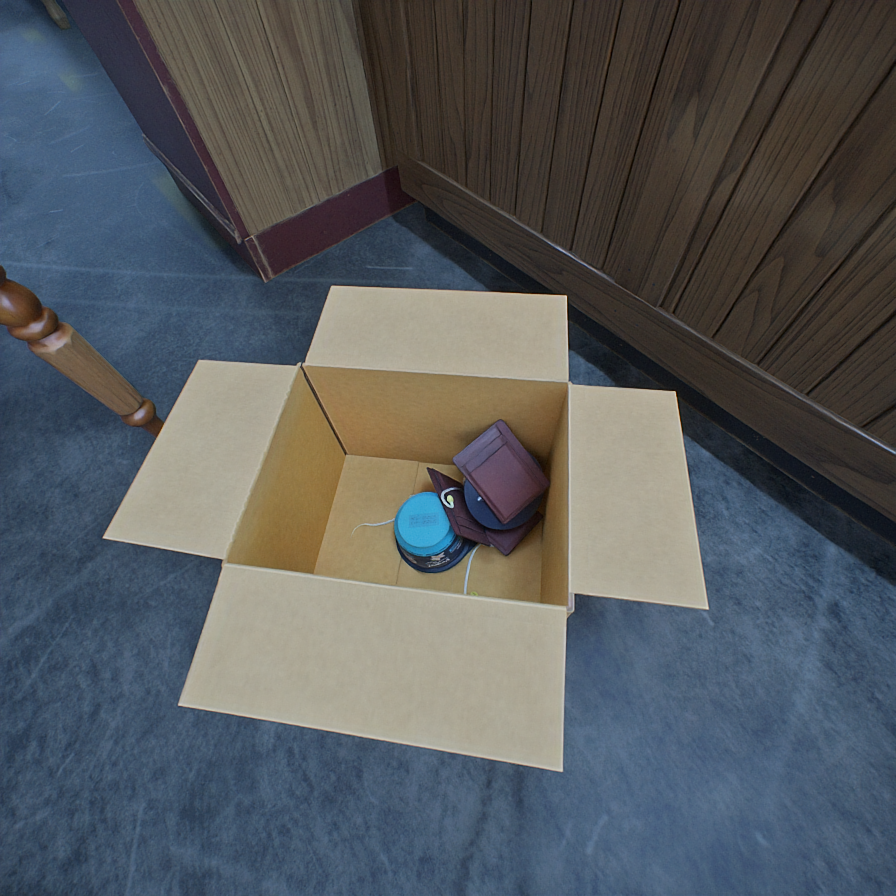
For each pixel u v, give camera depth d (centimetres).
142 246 101.5
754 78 37.6
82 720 53.2
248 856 45.9
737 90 38.8
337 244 97.2
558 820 45.7
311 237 92.2
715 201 45.7
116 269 97.7
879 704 49.2
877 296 40.0
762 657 51.9
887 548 57.3
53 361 54.2
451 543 54.9
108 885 45.8
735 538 59.1
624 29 43.5
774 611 54.3
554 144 56.8
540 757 30.8
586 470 41.8
